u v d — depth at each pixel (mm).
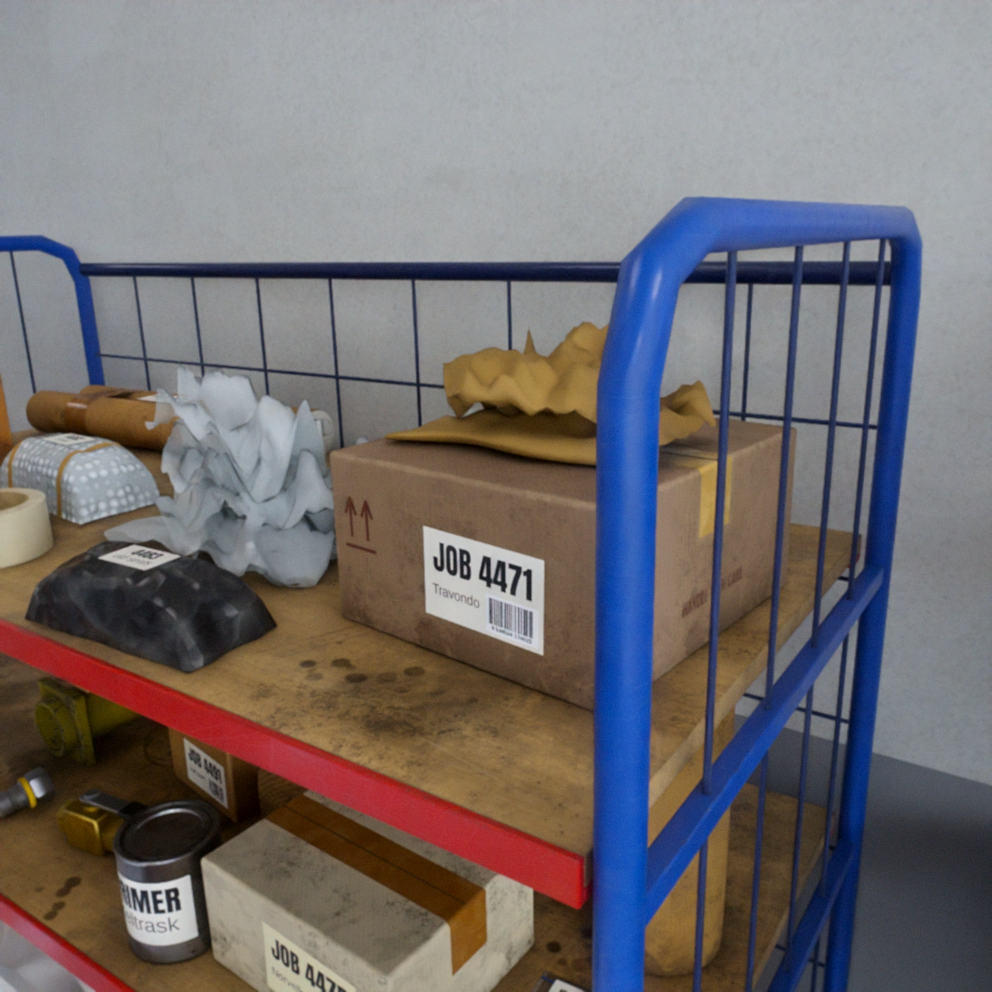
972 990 968
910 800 955
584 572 512
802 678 626
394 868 702
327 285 1245
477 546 563
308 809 777
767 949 748
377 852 720
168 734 1089
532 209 1036
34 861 871
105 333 1566
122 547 688
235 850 727
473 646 587
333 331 1162
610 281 918
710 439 646
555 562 525
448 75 1055
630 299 341
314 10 1142
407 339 1188
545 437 596
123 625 622
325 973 642
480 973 690
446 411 1181
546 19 970
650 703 382
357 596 656
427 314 1159
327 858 715
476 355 620
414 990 623
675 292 343
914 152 806
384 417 1245
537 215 1034
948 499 861
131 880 725
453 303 1132
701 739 528
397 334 1195
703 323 955
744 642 621
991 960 948
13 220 1641
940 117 788
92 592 638
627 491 348
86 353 1466
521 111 1014
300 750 506
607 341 348
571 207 1008
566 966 732
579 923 777
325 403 1303
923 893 972
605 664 373
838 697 781
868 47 806
